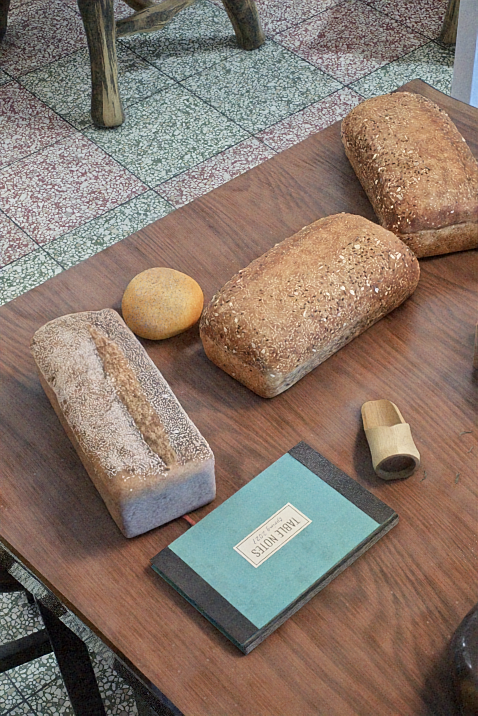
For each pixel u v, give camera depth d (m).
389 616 1.101
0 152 2.884
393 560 1.143
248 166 2.798
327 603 1.114
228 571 1.129
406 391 1.288
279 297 1.268
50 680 1.917
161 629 1.104
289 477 1.201
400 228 1.386
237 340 1.263
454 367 1.308
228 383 1.309
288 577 1.121
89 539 1.177
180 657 1.084
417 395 1.283
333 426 1.259
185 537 1.158
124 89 3.039
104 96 2.874
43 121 2.962
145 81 3.059
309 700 1.049
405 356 1.323
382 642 1.084
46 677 1.921
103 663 1.933
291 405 1.282
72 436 1.225
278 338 1.247
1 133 2.937
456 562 1.137
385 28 3.171
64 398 1.205
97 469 1.152
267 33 3.183
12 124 2.960
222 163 2.811
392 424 1.251
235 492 1.207
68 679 1.588
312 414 1.272
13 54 3.176
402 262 1.325
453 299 1.380
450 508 1.180
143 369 1.216
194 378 1.316
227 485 1.214
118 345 1.239
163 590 1.133
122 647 1.094
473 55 1.944
